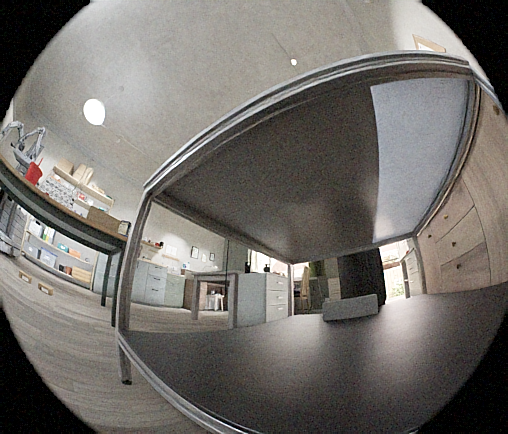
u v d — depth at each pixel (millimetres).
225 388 169
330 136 395
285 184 590
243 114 339
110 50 808
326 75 239
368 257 1359
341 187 588
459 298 228
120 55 970
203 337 500
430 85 158
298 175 545
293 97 274
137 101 1752
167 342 357
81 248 2020
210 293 4522
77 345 253
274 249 1284
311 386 165
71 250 1677
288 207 730
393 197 618
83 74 877
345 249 1332
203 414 98
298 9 766
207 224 815
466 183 321
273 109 302
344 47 1116
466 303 150
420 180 486
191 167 456
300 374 219
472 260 289
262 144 437
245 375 226
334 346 359
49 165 1416
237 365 277
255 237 1058
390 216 784
